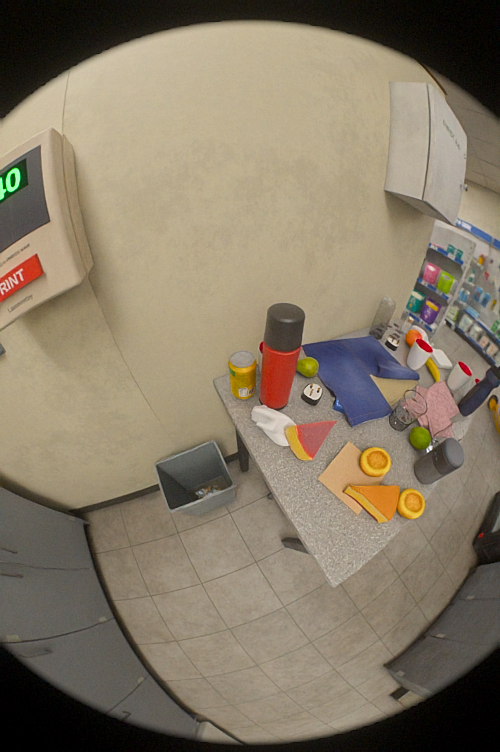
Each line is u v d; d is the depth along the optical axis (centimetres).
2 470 35.6
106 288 30.3
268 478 41.3
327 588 66.3
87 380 40.4
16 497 37.3
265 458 44.4
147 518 90.5
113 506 91.8
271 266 43.9
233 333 53.4
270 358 39.9
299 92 11.1
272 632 50.5
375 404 52.5
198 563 77.1
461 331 221.1
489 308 172.2
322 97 11.9
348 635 42.9
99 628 27.2
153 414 59.8
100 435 54.0
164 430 67.8
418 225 50.3
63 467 53.7
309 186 31.3
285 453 45.1
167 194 23.7
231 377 49.3
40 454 44.1
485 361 192.5
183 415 67.1
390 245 53.5
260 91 10.7
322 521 34.7
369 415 49.2
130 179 18.7
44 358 30.4
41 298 16.5
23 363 27.3
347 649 35.5
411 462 41.4
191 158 20.1
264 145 21.7
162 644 39.1
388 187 33.5
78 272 18.3
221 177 24.9
